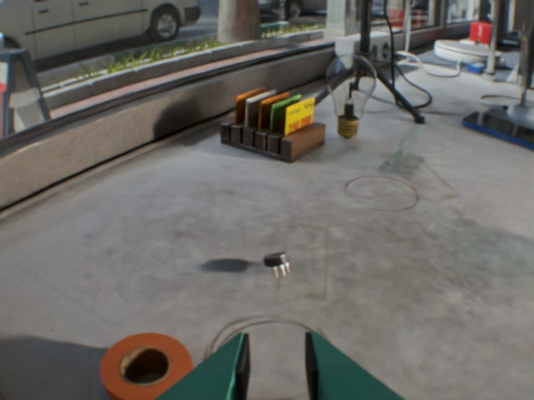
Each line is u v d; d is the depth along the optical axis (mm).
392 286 293
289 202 396
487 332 248
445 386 213
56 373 214
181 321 261
